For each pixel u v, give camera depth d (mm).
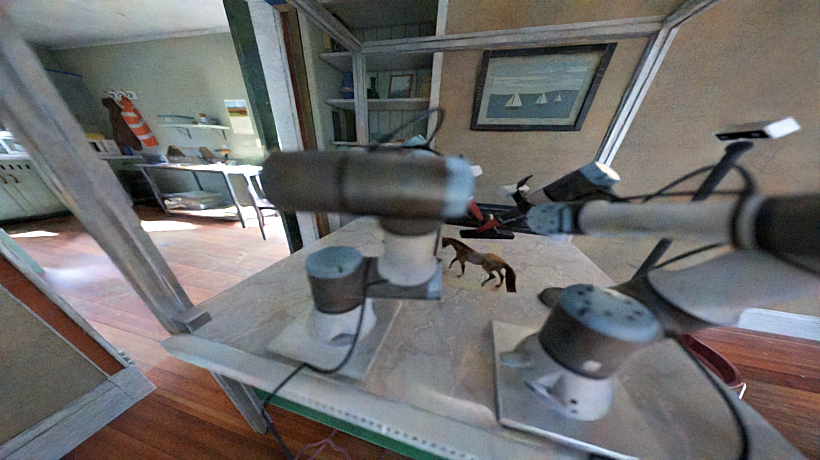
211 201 2724
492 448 260
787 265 196
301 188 163
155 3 1681
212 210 2606
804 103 803
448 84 1045
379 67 1341
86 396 656
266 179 162
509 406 290
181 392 801
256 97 1213
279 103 1191
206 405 764
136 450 646
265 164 163
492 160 1156
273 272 604
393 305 472
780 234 151
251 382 349
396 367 351
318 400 303
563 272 664
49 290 560
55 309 567
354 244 804
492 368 356
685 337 916
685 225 196
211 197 2704
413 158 172
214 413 743
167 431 692
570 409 275
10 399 543
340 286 323
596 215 263
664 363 377
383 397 310
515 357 315
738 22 755
